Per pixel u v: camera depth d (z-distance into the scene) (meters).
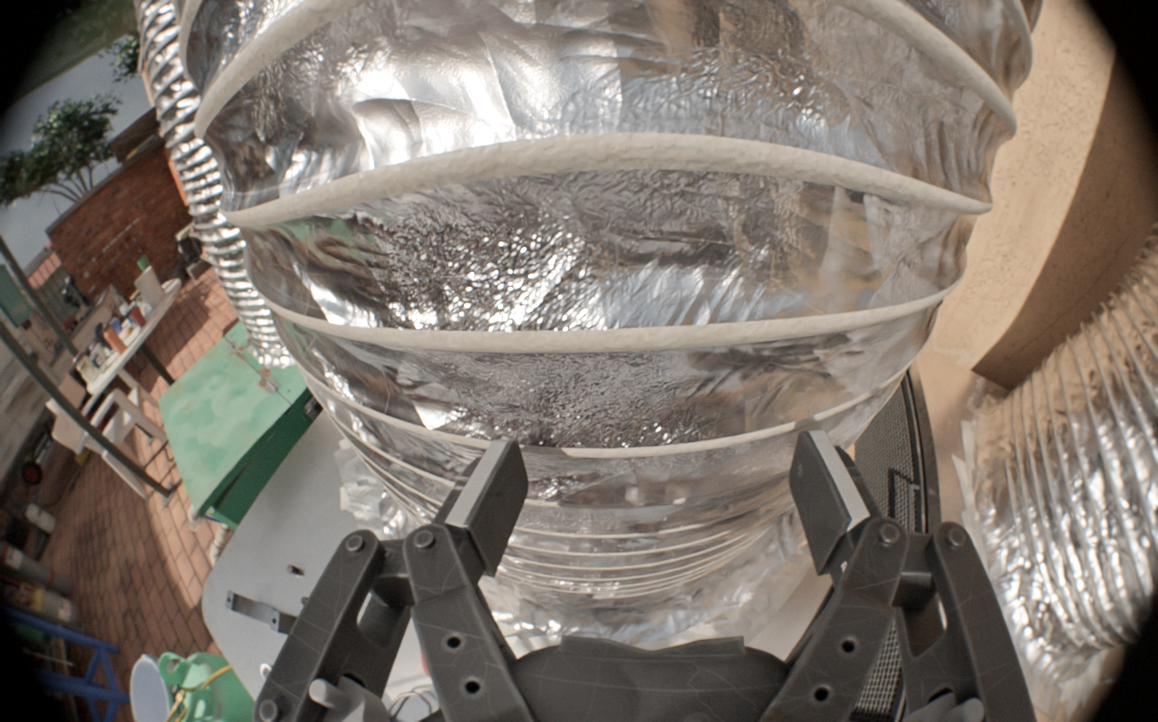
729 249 0.081
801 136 0.058
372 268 0.089
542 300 0.088
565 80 0.054
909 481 0.518
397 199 0.070
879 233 0.076
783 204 0.072
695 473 0.145
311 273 0.097
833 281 0.086
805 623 0.335
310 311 0.104
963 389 0.546
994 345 0.559
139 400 0.991
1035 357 0.461
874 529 0.053
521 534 0.215
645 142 0.059
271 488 0.496
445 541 0.072
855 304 0.087
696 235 0.079
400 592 0.070
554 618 0.372
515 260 0.083
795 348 0.100
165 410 0.690
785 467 0.152
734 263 0.082
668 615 0.368
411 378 0.121
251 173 0.075
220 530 0.891
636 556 0.235
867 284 0.086
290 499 0.486
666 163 0.063
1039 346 0.437
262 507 0.468
